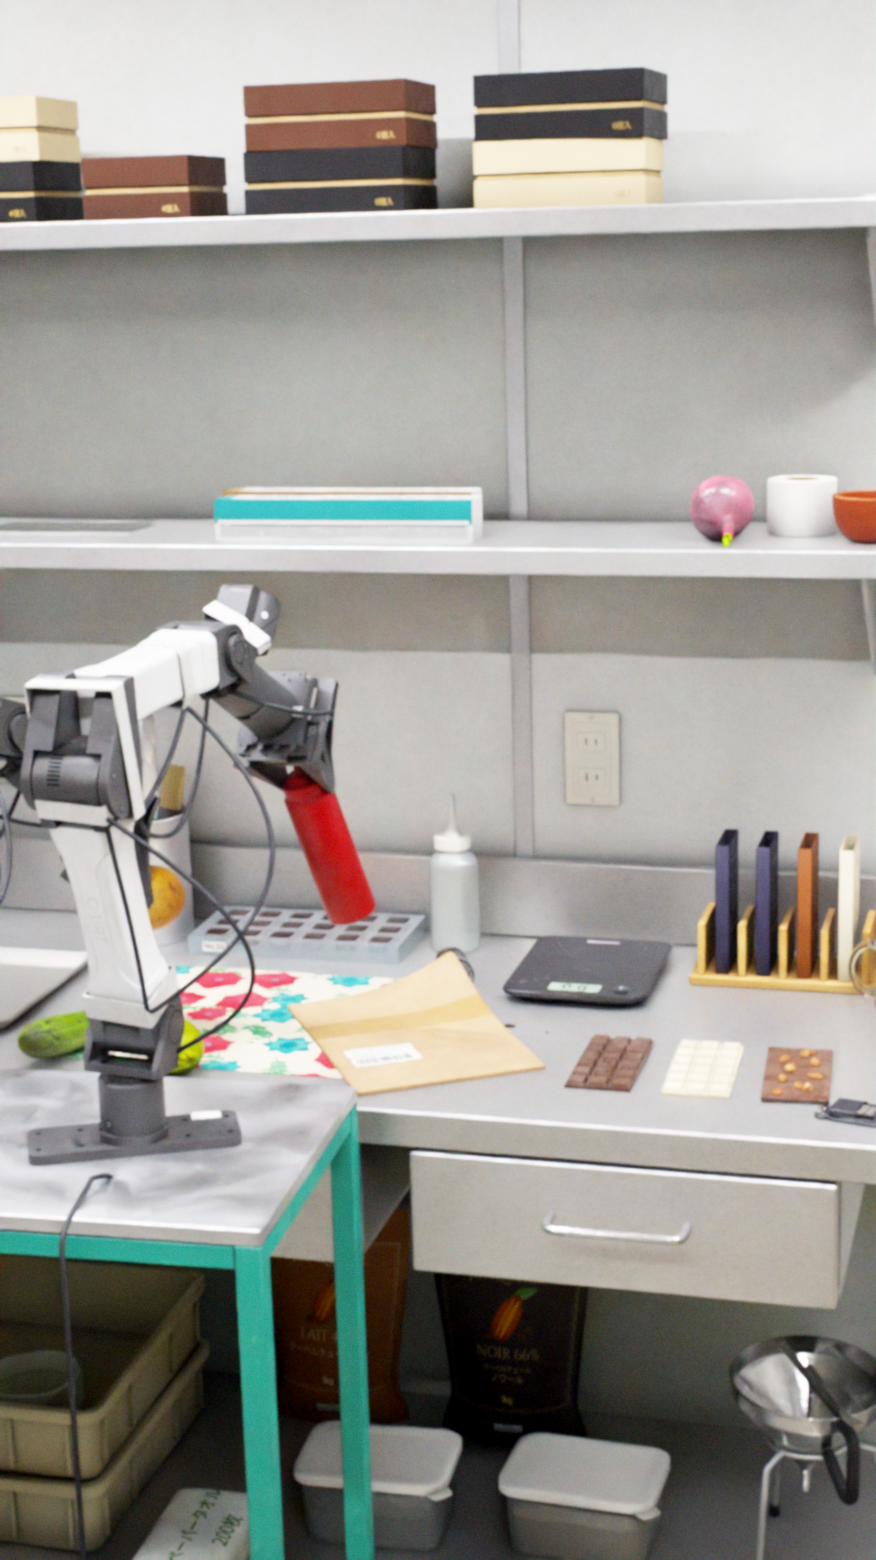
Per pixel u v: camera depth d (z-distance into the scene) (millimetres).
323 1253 2387
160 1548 2608
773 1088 2343
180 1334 2949
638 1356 3021
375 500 2620
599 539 2595
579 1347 2907
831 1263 2240
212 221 2546
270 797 2975
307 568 2611
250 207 2593
